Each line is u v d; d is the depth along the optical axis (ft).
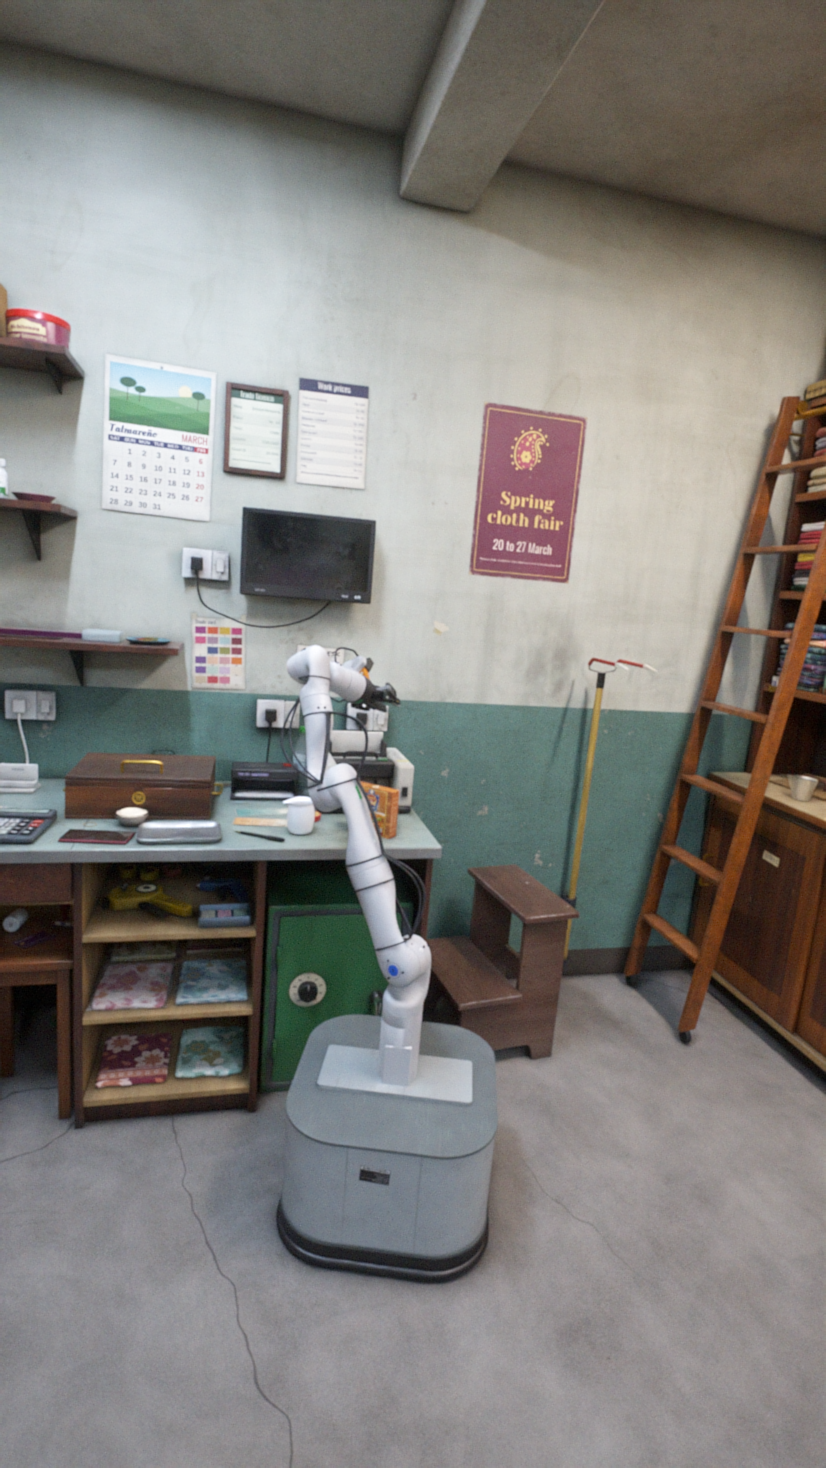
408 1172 4.903
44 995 7.790
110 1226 5.254
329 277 7.083
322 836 6.332
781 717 7.500
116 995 6.245
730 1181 6.151
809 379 8.498
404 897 6.815
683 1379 4.530
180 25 5.797
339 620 7.754
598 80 6.022
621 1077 7.394
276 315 7.038
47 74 6.253
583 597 8.361
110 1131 6.136
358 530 7.337
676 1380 4.521
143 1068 6.499
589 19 4.731
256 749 7.813
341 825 6.663
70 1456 3.883
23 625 7.044
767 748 7.533
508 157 7.175
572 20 4.750
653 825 9.188
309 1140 4.963
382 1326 4.703
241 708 7.690
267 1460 3.938
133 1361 4.373
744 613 8.902
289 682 7.756
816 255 8.221
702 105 6.216
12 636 6.528
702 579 8.676
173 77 6.415
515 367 7.672
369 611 7.811
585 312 7.733
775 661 8.987
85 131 6.395
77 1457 3.881
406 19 5.546
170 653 6.753
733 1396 4.456
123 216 6.585
